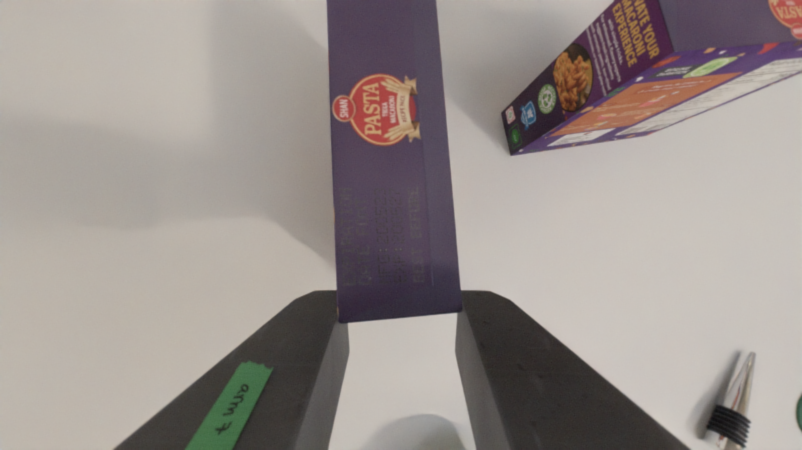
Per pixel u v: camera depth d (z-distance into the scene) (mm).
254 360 69
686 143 263
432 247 91
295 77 225
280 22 229
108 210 198
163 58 215
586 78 154
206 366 194
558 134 199
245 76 221
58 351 184
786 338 252
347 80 94
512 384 63
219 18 223
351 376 204
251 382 63
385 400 205
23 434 176
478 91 243
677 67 127
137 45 213
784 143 278
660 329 238
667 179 256
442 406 209
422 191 92
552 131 190
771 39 119
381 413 204
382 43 97
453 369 213
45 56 204
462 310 91
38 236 190
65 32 208
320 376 67
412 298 88
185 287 198
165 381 190
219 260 203
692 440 230
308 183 217
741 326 248
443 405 209
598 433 53
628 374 230
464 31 249
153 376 189
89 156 200
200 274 200
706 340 242
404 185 92
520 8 258
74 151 199
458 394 212
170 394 189
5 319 182
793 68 154
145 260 197
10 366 180
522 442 51
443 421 208
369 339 209
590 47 148
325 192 217
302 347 73
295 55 227
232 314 199
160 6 219
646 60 123
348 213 89
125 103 207
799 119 284
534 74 252
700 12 116
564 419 55
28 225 190
